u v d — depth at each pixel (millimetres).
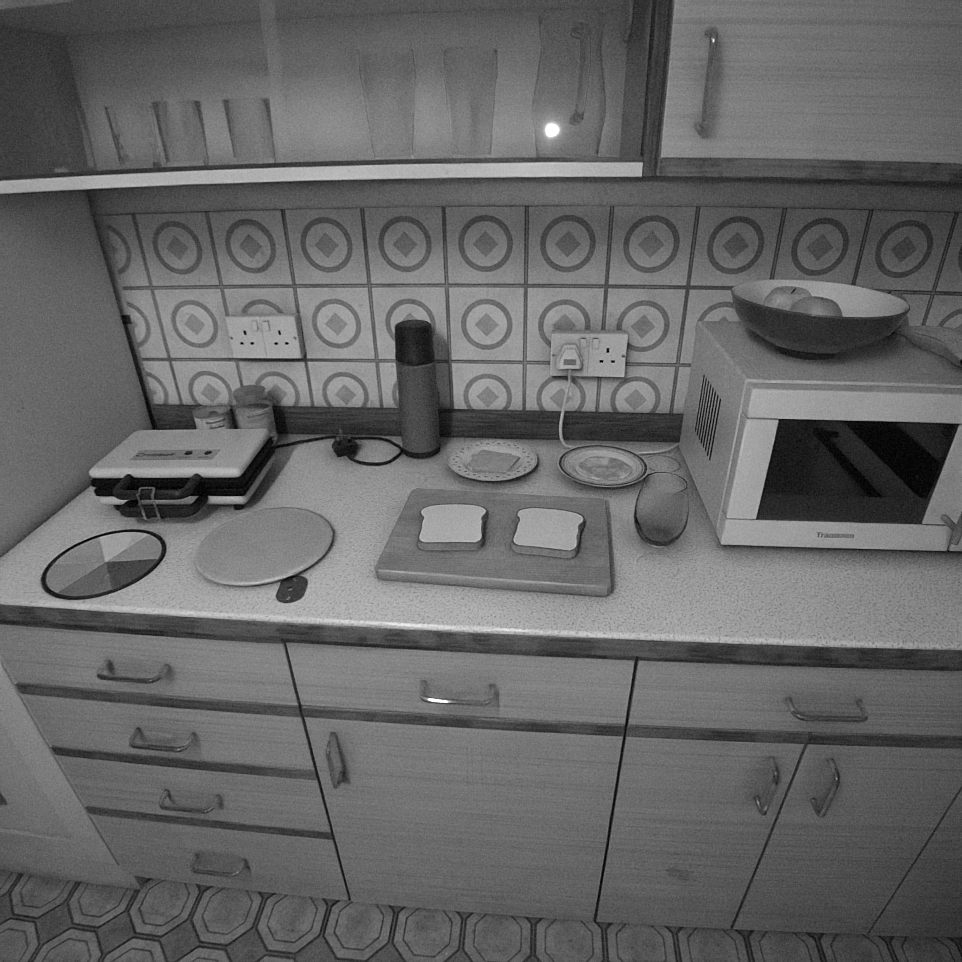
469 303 1191
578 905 1167
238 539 968
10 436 982
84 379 1149
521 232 1120
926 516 882
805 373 859
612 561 928
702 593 859
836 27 685
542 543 915
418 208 1114
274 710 952
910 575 884
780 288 939
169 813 1131
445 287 1180
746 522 912
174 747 975
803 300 867
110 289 1211
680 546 959
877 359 912
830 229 1071
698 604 839
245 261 1186
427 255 1154
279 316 1206
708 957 1217
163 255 1192
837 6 675
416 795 1031
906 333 974
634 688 866
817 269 1106
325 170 826
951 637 770
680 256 1117
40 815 1238
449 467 1200
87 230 1137
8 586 888
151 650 913
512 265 1150
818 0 674
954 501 866
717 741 906
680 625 804
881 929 1139
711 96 731
